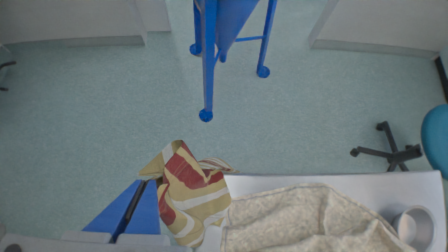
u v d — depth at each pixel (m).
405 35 1.377
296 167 1.352
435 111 0.888
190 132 1.400
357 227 0.440
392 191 0.480
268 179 0.484
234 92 1.481
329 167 1.355
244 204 0.464
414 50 1.511
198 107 1.447
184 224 0.199
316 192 0.471
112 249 0.071
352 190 0.480
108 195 1.285
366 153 1.291
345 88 1.506
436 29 1.275
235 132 1.405
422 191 0.480
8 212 1.233
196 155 1.361
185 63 1.533
